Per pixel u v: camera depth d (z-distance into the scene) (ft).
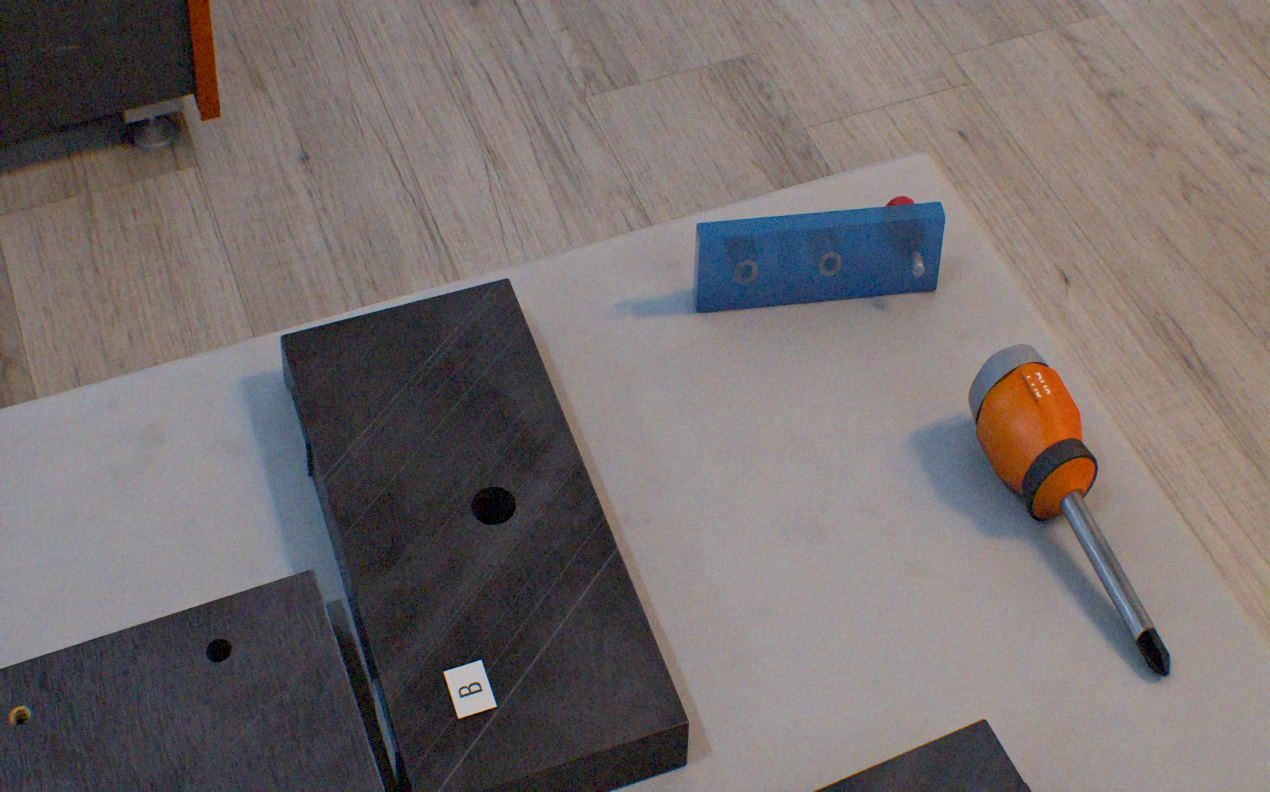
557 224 6.603
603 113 6.993
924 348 2.450
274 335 2.431
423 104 6.994
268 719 1.991
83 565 2.185
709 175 6.792
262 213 6.592
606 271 2.522
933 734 2.075
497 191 6.702
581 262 2.532
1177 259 6.589
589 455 2.316
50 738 1.968
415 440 2.244
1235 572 5.718
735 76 7.156
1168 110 7.108
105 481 2.266
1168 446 6.033
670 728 2.001
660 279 2.516
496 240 6.542
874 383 2.408
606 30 7.310
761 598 2.186
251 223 6.558
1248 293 6.492
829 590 2.196
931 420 2.371
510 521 2.171
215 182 6.686
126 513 2.236
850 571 2.215
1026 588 2.207
